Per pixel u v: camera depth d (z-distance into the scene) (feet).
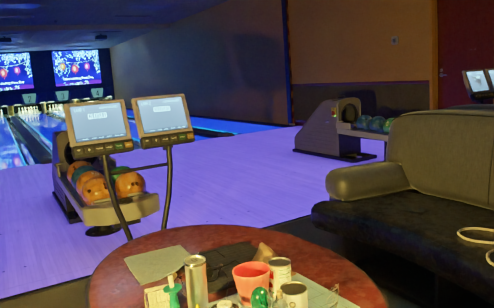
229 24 38.548
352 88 26.601
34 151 27.570
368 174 8.265
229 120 40.001
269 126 32.677
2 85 68.790
